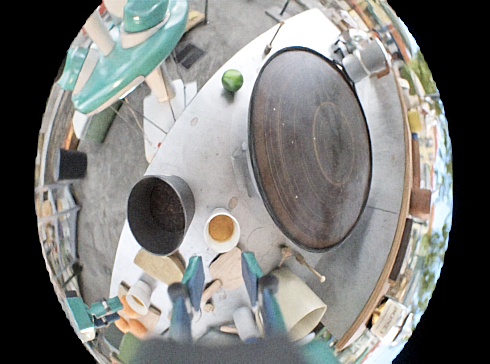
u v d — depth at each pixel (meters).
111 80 0.157
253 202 0.285
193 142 0.253
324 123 0.213
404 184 0.163
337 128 0.223
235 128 0.267
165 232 0.238
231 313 0.295
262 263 0.305
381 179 0.263
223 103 0.262
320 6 1.319
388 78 0.271
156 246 0.182
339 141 0.226
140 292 0.193
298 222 0.208
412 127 0.167
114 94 0.192
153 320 0.223
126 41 0.127
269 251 0.307
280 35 0.283
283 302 0.214
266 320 0.050
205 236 0.208
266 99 0.183
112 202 0.906
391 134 0.252
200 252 0.268
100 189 0.848
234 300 0.295
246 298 0.302
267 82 0.182
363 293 0.169
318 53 0.202
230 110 0.266
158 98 0.765
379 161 0.289
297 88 0.195
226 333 0.287
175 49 0.957
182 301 0.058
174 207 0.246
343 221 0.242
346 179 0.236
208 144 0.260
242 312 0.283
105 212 0.878
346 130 0.232
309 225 0.215
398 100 0.213
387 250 0.164
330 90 0.216
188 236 0.260
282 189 0.197
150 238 0.189
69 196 0.533
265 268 0.308
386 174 0.247
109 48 0.113
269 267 0.311
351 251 0.269
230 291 0.290
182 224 0.252
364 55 0.193
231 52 1.110
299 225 0.209
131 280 0.223
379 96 0.342
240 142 0.270
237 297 0.296
